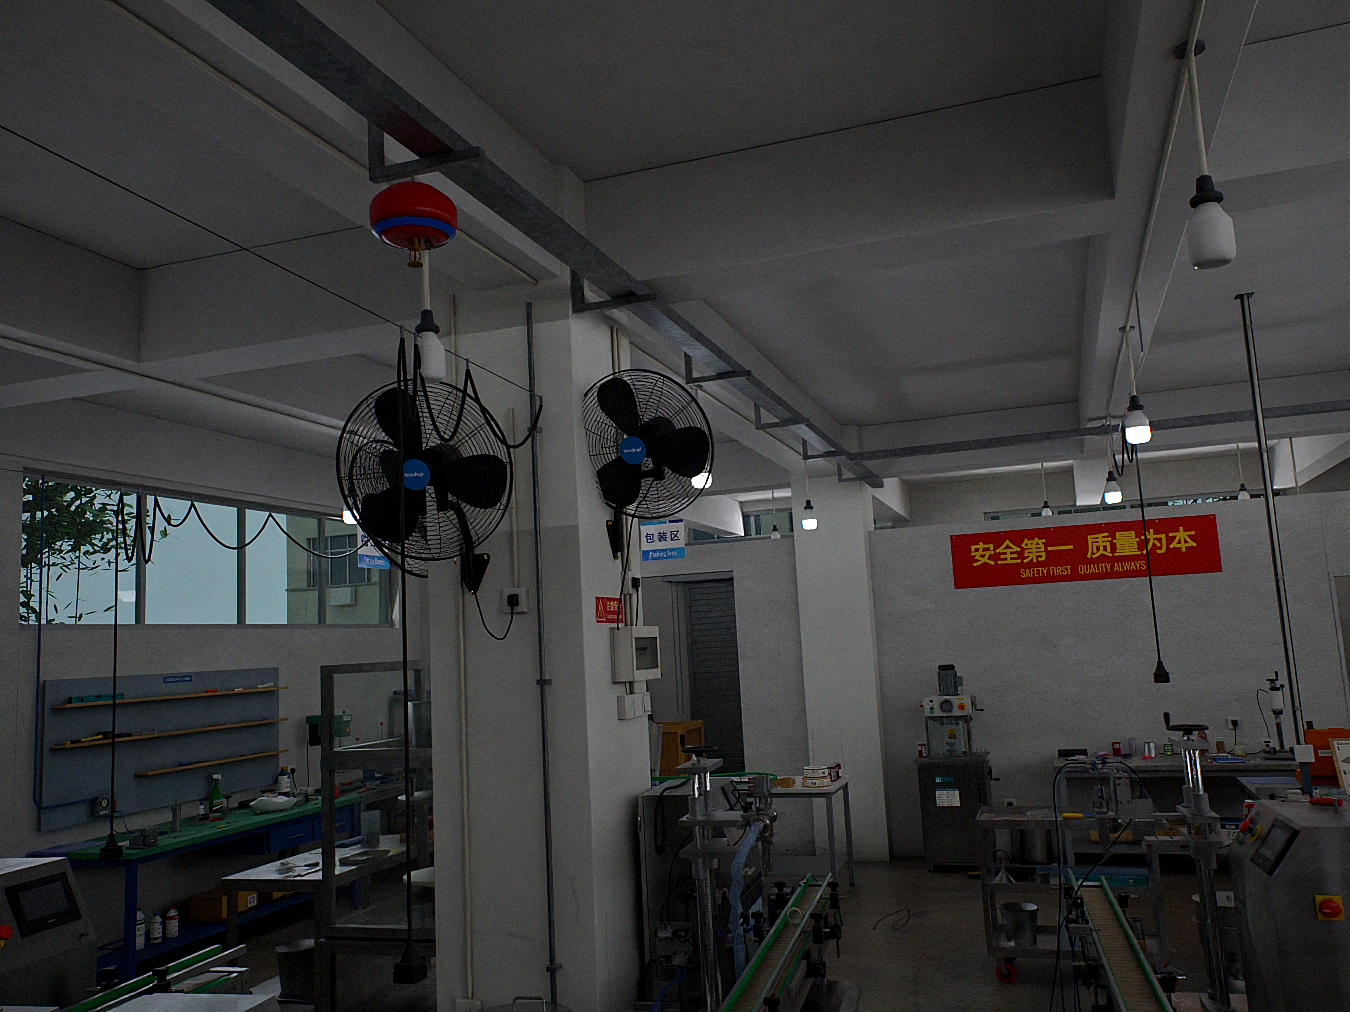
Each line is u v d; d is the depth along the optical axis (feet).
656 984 12.883
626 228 13.665
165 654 25.249
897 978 19.313
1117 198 11.784
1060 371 25.780
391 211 8.804
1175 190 11.646
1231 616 27.760
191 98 8.722
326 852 17.123
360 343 15.529
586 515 13.020
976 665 29.616
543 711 12.549
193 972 10.999
